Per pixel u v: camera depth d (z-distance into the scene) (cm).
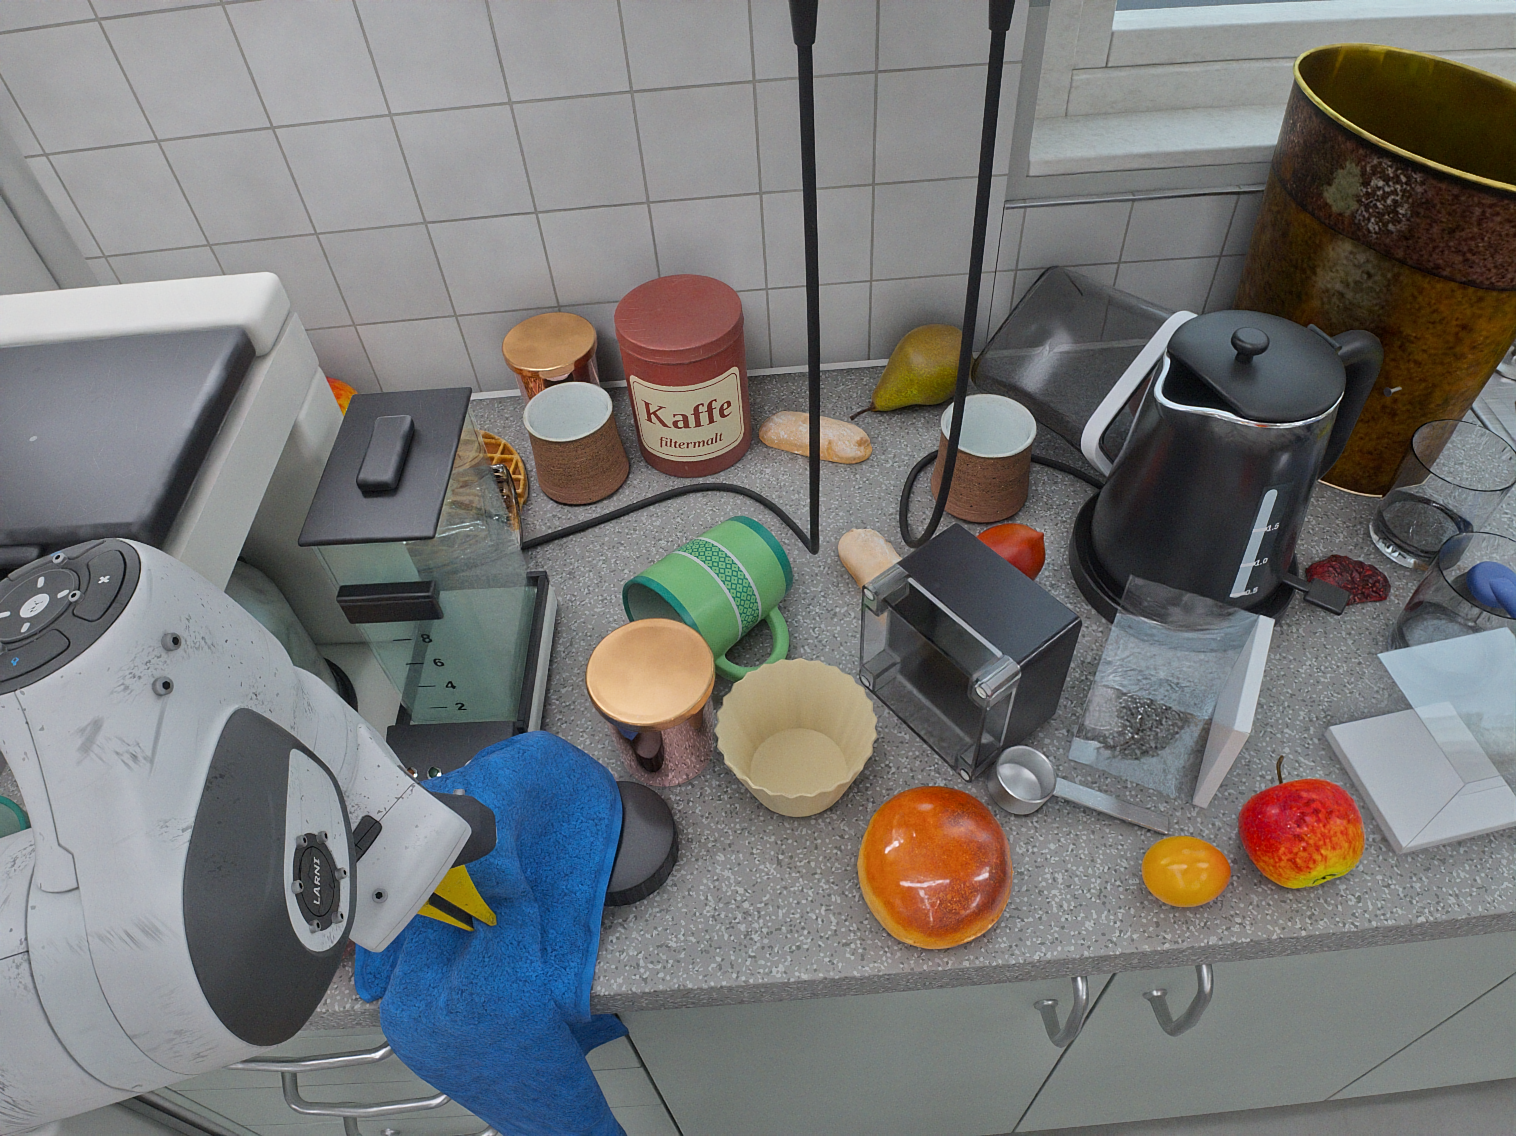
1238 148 89.4
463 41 78.0
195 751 32.3
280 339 60.6
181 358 54.9
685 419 89.4
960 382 60.6
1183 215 93.0
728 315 86.4
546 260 93.2
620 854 68.3
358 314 96.3
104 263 90.3
